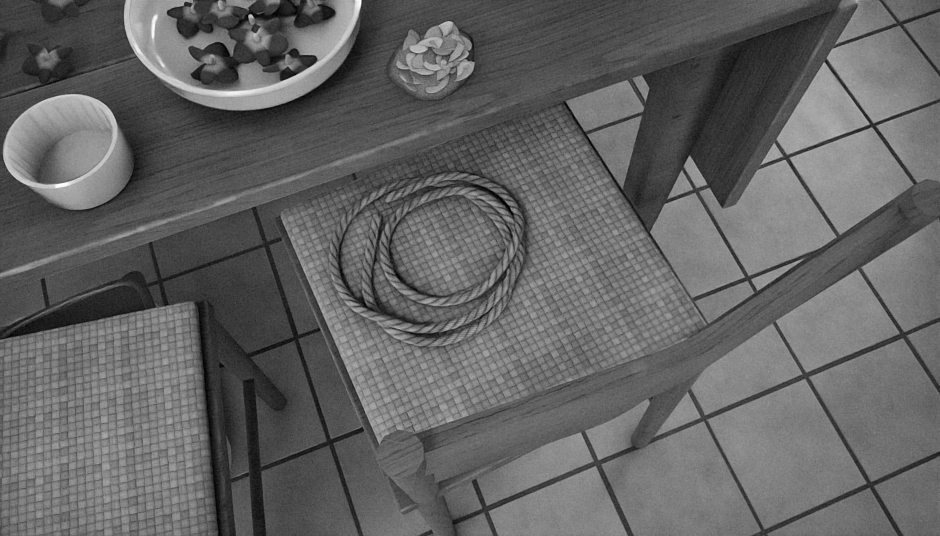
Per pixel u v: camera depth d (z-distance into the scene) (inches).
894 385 53.27
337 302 36.82
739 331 18.10
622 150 61.05
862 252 19.51
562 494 50.44
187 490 33.33
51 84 27.66
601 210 38.75
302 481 50.87
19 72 27.86
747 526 49.58
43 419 34.61
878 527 49.51
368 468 51.19
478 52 28.12
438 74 27.24
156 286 56.54
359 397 35.22
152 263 57.30
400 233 38.28
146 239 25.88
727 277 56.62
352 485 50.75
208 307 37.70
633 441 51.12
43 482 33.50
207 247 57.80
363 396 35.01
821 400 52.92
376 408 34.74
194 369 35.54
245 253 57.64
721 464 51.16
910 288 56.18
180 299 56.12
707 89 36.27
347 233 38.30
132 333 36.24
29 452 34.03
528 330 36.20
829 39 31.98
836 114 62.32
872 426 52.12
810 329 54.94
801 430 52.05
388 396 34.96
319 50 27.75
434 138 27.19
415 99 27.30
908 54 64.72
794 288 18.53
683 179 59.96
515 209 38.08
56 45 28.18
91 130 26.56
